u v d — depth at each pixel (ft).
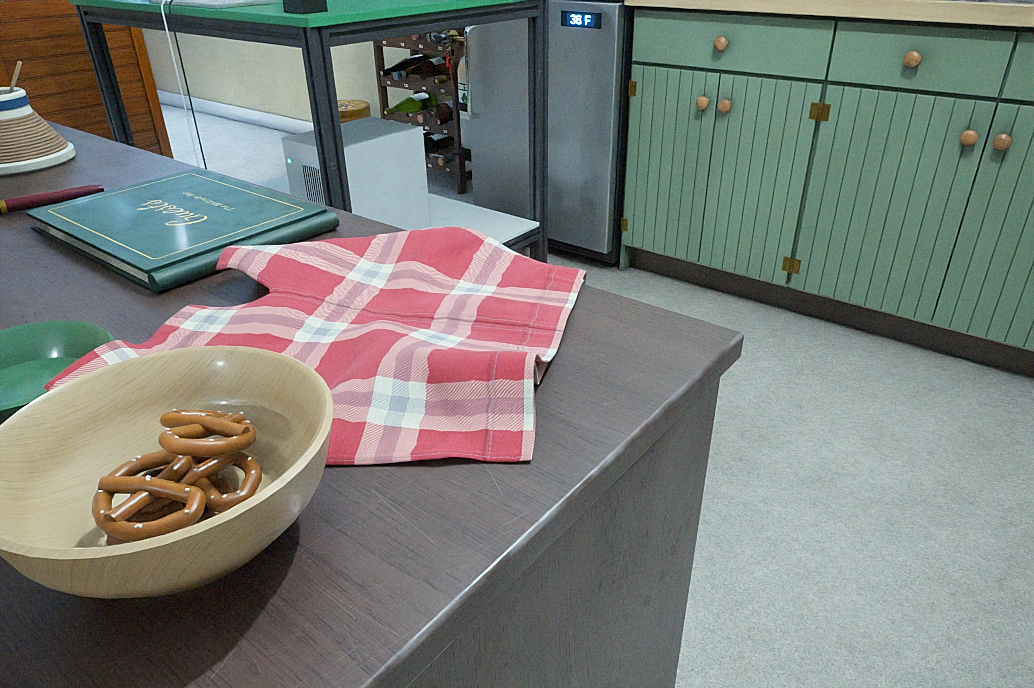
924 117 5.894
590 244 8.309
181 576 0.749
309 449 0.824
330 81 5.202
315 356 1.312
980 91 5.590
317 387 0.942
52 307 1.528
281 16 5.046
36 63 10.073
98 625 0.822
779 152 6.741
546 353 1.307
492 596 0.902
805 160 6.621
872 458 5.460
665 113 7.292
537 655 1.135
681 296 7.890
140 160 2.513
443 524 0.954
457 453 1.064
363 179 6.815
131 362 1.003
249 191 2.033
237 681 0.758
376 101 12.714
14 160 2.369
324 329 1.403
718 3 6.440
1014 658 3.959
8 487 0.849
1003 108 5.541
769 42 6.408
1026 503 5.013
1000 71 5.462
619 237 8.355
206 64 15.544
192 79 16.125
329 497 1.003
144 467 0.913
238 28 5.525
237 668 0.771
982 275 6.092
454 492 1.008
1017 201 5.726
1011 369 6.484
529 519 0.960
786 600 4.325
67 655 0.788
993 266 6.014
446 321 1.416
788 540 4.746
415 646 0.798
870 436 5.694
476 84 8.409
